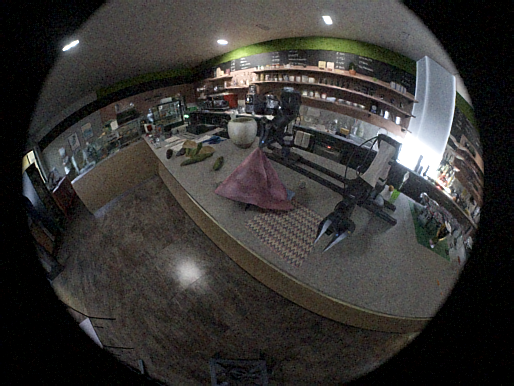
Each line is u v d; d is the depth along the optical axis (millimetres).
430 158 661
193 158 916
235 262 1118
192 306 739
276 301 842
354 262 332
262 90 2606
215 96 2976
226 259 1224
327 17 597
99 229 1113
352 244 397
